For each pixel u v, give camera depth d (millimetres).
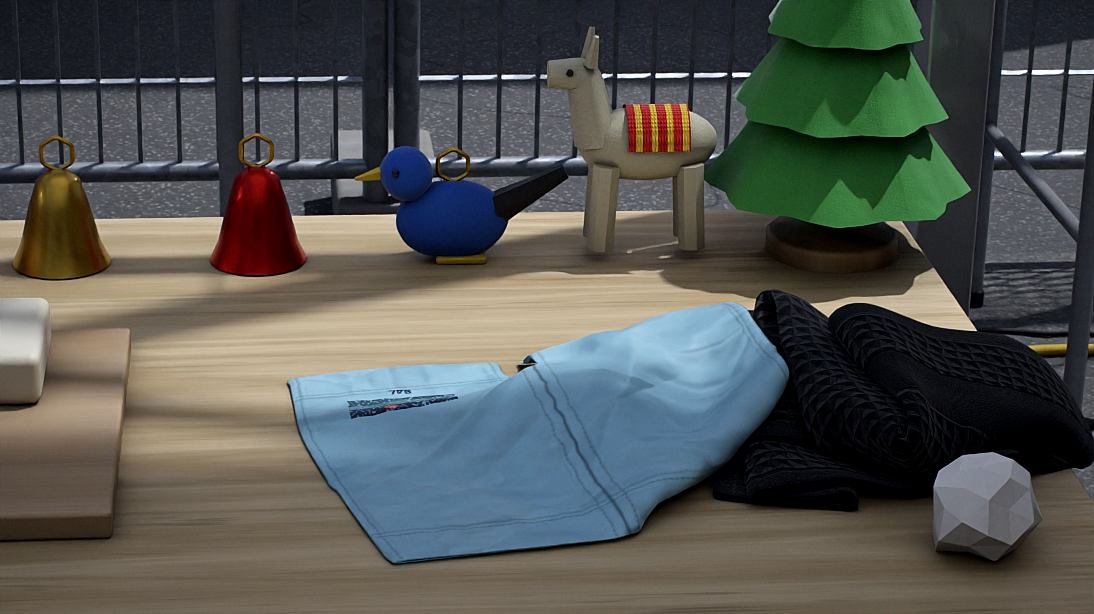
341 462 1131
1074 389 2980
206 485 1112
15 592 1018
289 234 1351
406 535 1067
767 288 1342
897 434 1087
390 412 1164
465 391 1203
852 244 1370
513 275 1352
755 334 1179
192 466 1129
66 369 1194
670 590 1032
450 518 1082
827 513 1099
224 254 1348
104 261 1347
